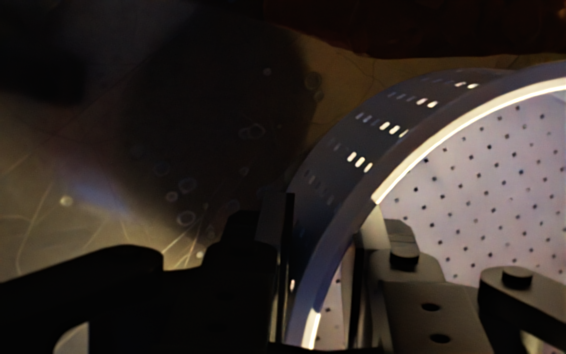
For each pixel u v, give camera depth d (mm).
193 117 250
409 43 205
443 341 96
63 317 108
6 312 104
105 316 121
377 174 148
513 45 227
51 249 235
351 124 192
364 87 285
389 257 135
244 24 252
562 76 157
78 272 118
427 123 150
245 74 257
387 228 166
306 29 229
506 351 125
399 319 99
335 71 276
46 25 218
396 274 127
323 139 199
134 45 233
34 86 220
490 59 317
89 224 240
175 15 238
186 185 255
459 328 98
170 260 259
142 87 238
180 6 238
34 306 106
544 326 117
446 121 150
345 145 182
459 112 151
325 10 219
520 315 121
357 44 204
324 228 161
